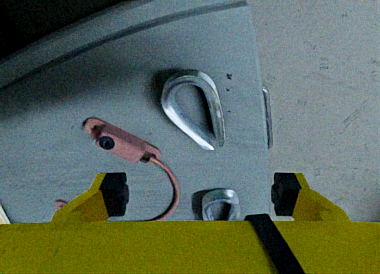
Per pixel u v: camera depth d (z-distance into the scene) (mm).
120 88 189
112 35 152
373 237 83
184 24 148
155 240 83
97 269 75
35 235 84
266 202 311
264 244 78
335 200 1359
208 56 170
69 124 212
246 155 253
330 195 1326
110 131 211
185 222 90
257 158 256
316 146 1065
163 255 79
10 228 87
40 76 168
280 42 698
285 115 945
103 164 255
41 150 232
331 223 90
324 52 710
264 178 279
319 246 81
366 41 660
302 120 960
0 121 195
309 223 89
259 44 710
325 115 930
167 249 80
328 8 593
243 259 78
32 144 224
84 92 187
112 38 153
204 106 208
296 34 669
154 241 82
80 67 168
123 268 75
